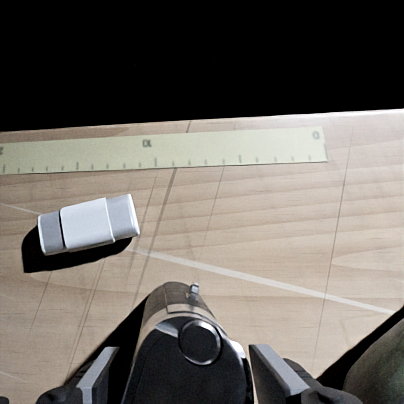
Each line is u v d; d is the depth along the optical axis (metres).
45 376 0.140
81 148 0.167
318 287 0.135
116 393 0.091
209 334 0.077
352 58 1.090
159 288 0.134
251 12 1.196
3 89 1.259
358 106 1.042
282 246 0.141
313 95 1.074
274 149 0.153
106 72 1.212
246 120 0.159
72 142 0.169
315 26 1.143
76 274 0.150
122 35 1.248
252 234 0.144
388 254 0.134
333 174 0.146
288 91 1.090
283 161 0.151
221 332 0.077
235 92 1.117
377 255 0.135
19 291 0.152
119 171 0.161
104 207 0.142
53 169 0.166
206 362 0.075
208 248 0.145
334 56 1.102
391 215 0.138
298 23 1.156
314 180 0.147
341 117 0.153
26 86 1.247
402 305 0.128
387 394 0.094
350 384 0.110
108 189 0.160
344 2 1.153
